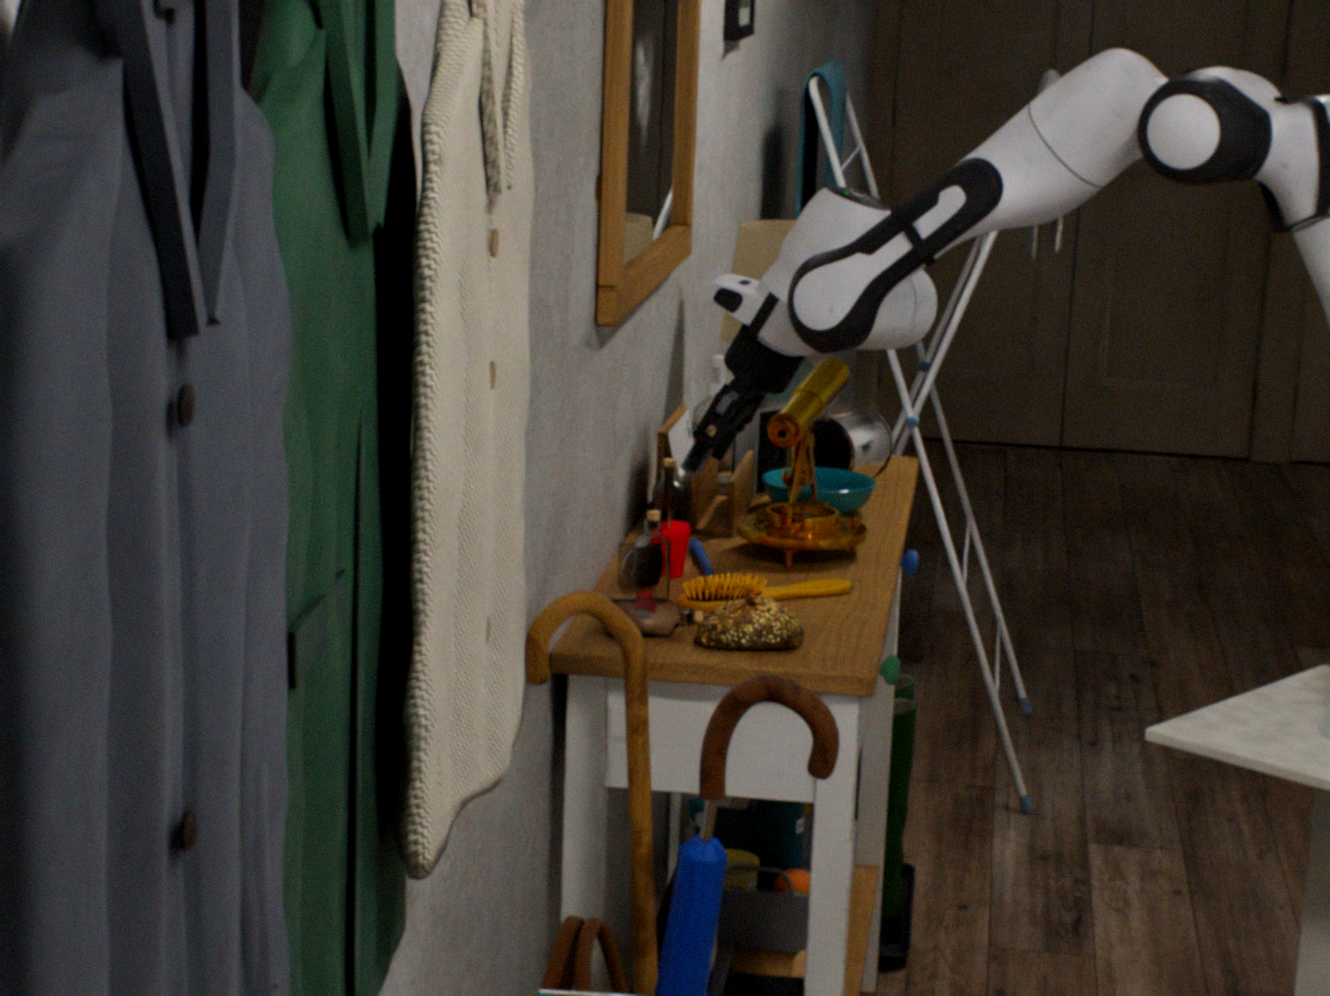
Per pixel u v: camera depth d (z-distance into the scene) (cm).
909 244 249.6
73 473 96.3
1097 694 524.6
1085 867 426.6
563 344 254.3
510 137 163.7
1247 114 233.4
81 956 100.6
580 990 199.0
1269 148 234.5
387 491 158.0
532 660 242.7
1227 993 377.6
